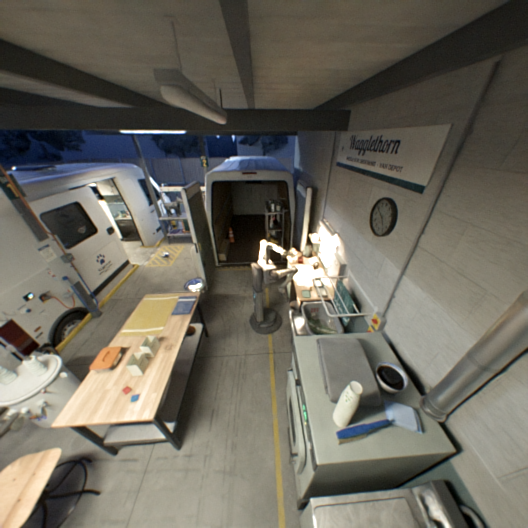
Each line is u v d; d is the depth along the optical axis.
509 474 0.785
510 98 0.742
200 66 1.206
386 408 1.048
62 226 3.189
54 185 3.142
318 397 1.112
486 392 0.857
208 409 2.189
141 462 1.829
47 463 1.401
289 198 4.075
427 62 0.923
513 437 0.769
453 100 0.955
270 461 1.837
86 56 1.056
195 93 0.848
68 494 1.525
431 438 0.960
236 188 7.327
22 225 2.673
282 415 2.143
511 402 0.769
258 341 2.928
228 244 5.337
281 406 2.216
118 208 5.558
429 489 0.996
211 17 0.718
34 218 2.422
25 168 3.340
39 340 2.759
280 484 1.714
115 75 1.370
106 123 1.910
